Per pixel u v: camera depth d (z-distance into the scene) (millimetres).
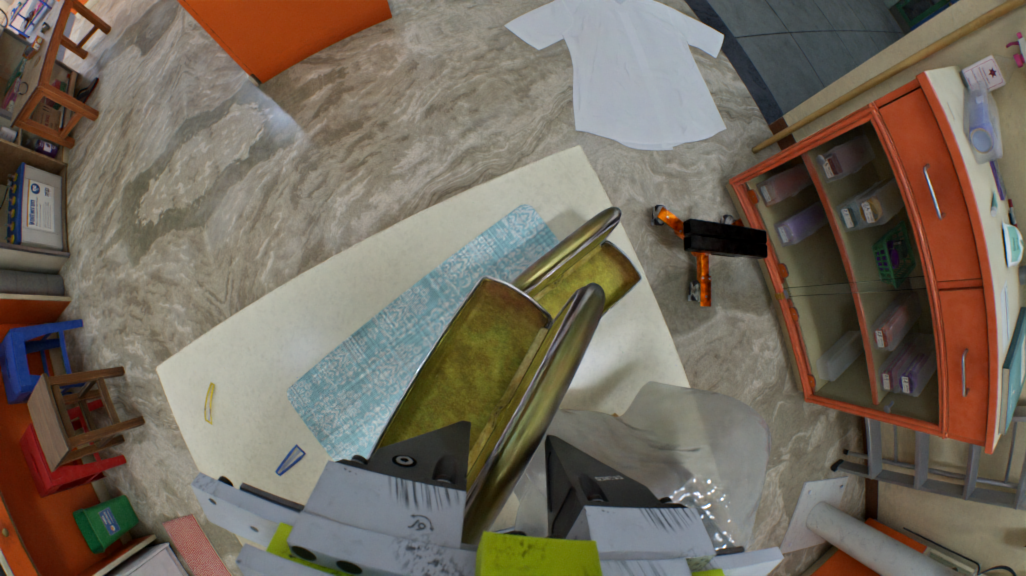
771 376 1186
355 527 77
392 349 368
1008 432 392
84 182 1032
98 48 1029
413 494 93
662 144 1177
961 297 402
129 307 1050
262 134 1103
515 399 180
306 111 1114
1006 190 332
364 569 69
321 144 1115
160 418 1050
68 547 601
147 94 1065
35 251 777
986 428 338
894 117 435
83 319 1024
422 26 1144
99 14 1021
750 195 1076
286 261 1101
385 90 1131
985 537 396
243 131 1098
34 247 770
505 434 150
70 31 992
